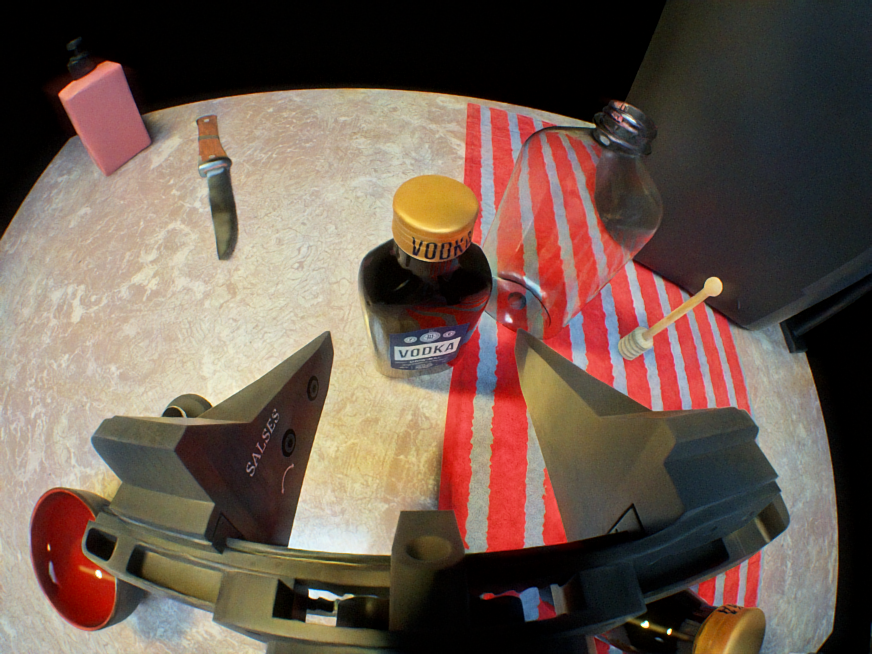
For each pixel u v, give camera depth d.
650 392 0.256
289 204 0.287
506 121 0.399
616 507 0.066
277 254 0.262
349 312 0.249
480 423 0.226
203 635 0.135
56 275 0.217
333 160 0.320
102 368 0.195
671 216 0.242
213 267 0.248
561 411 0.093
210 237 0.260
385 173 0.320
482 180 0.332
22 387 0.166
